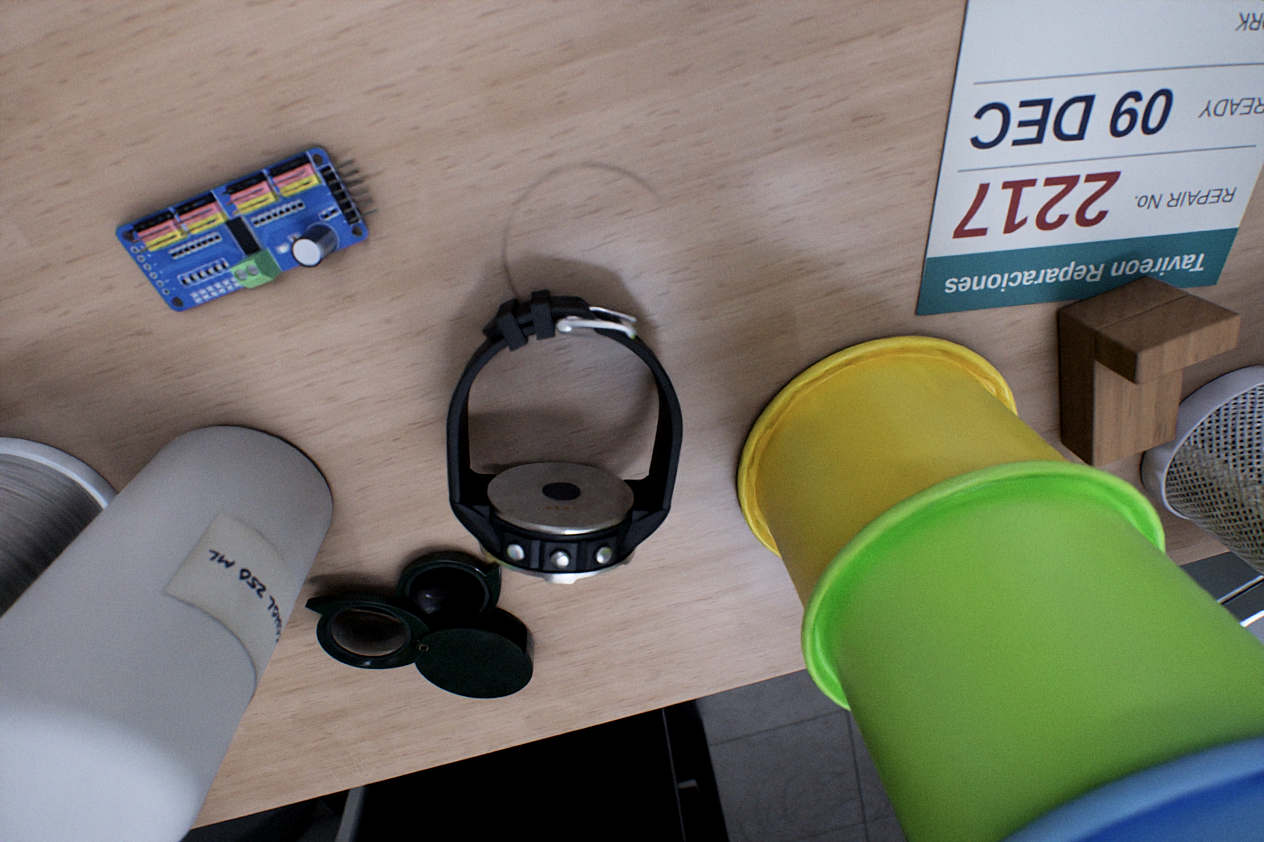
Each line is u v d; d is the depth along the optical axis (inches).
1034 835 3.85
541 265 7.32
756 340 8.06
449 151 6.62
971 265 7.77
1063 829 3.75
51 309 7.03
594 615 10.27
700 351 8.06
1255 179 7.55
